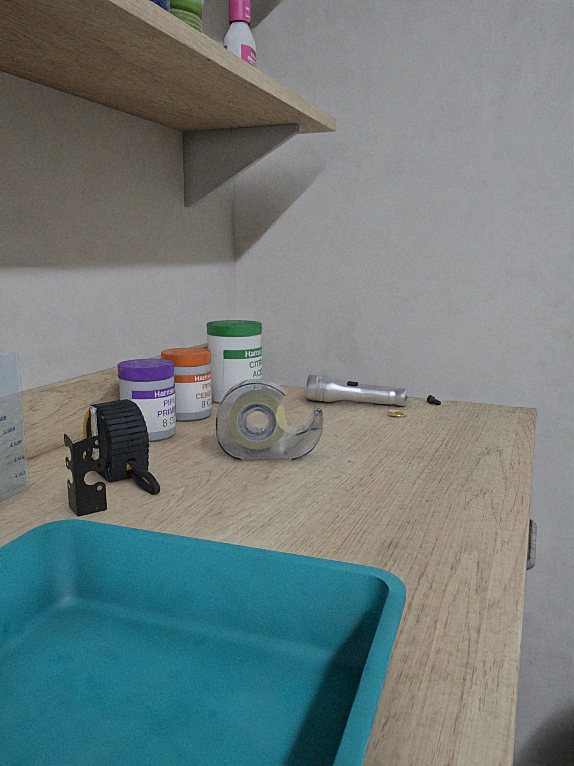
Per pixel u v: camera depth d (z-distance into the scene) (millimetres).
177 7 792
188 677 362
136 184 932
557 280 1031
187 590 408
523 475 706
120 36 575
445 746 318
